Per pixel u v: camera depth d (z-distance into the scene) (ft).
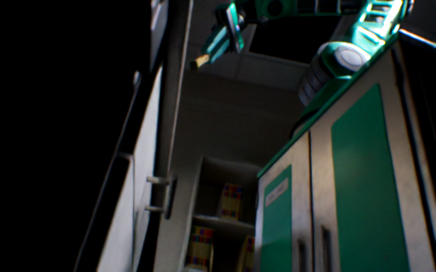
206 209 8.384
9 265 1.012
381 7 3.254
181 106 9.964
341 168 1.659
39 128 1.261
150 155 1.810
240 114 10.119
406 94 1.438
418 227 1.172
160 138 2.035
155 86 1.457
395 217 1.271
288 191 2.071
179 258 7.722
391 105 1.480
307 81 2.653
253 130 9.878
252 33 9.479
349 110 1.745
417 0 8.290
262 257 2.128
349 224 1.489
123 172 1.223
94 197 1.154
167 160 2.197
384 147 1.434
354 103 1.724
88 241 1.085
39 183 1.153
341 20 8.900
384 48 1.648
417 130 1.325
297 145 2.151
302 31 9.280
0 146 1.203
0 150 1.195
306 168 1.967
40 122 1.274
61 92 1.357
